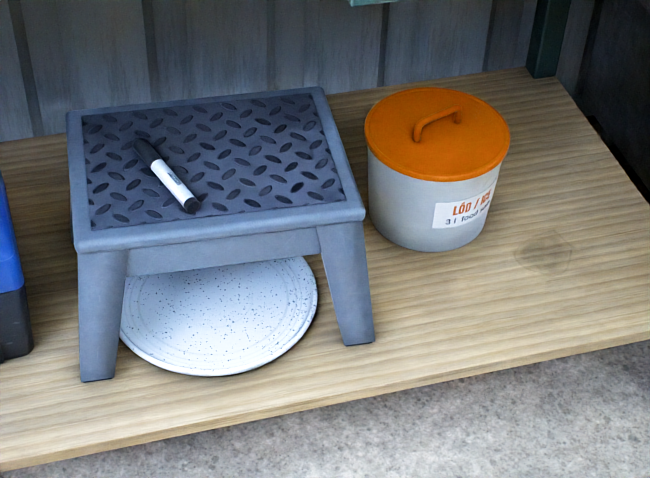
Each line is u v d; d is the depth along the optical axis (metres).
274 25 1.787
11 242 1.297
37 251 1.534
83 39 1.693
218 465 1.517
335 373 1.394
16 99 1.733
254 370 1.394
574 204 1.633
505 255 1.553
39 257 1.525
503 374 1.645
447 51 1.899
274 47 1.816
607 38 1.839
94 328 1.319
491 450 1.547
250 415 1.353
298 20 1.794
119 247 1.250
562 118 1.780
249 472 1.510
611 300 1.496
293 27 1.800
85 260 1.257
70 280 1.496
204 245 1.282
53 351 1.407
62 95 1.770
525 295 1.499
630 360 1.671
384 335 1.441
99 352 1.343
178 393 1.364
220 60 1.786
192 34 1.750
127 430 1.323
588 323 1.466
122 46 1.720
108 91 1.769
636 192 1.656
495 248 1.562
